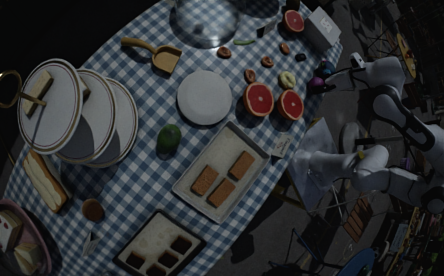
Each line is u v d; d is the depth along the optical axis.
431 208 0.226
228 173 0.517
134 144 0.455
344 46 2.060
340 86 0.538
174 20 0.567
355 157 0.629
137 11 1.270
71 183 0.361
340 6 2.334
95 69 0.452
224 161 0.521
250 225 1.213
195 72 0.530
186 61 0.551
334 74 0.612
